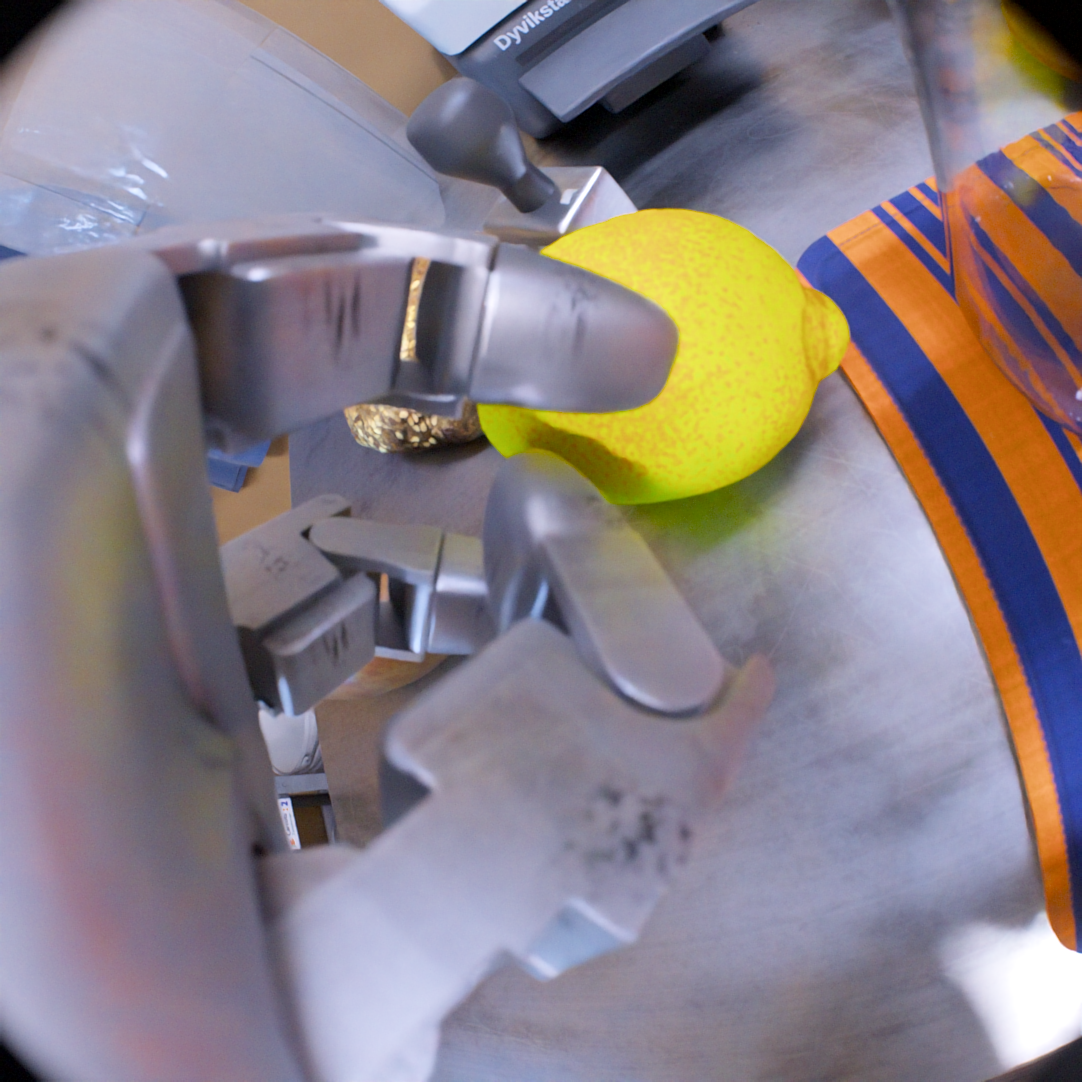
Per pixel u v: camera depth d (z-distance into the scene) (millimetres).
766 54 157
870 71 127
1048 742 79
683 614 59
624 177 194
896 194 122
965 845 89
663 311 76
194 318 51
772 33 156
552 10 153
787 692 127
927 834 96
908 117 118
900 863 98
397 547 100
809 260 136
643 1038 122
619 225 100
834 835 110
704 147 171
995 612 94
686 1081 109
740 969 114
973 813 90
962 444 104
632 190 190
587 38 162
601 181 142
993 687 94
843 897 104
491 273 65
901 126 120
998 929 75
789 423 105
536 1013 146
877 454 122
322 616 85
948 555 104
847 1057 86
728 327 91
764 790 124
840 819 110
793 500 135
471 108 112
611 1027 130
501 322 67
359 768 225
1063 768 75
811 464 133
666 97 188
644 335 73
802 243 142
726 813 129
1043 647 85
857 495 124
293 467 317
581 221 146
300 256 50
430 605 101
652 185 184
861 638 118
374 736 221
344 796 229
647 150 189
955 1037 69
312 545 94
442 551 104
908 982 85
